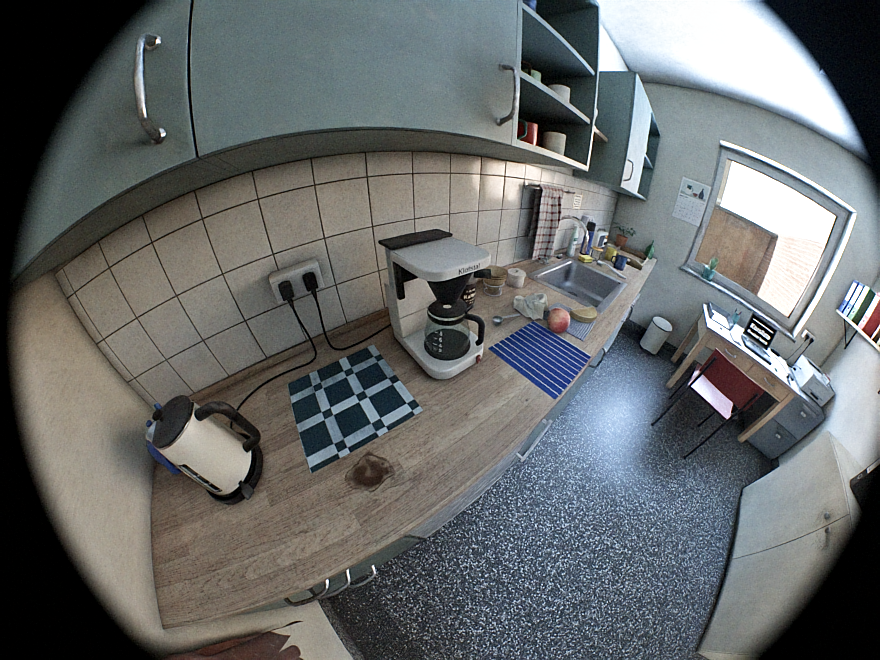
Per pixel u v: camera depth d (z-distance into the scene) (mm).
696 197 1218
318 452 411
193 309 367
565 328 729
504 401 547
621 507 901
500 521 941
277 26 79
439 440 463
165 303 301
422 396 556
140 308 247
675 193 1372
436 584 679
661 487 928
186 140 100
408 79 223
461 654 388
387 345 702
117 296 185
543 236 1135
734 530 479
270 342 573
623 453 1179
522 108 537
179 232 273
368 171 527
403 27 159
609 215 1918
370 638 418
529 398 553
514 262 1202
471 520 951
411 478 392
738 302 1171
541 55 387
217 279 392
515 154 570
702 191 1144
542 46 337
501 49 250
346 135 266
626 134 783
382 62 187
